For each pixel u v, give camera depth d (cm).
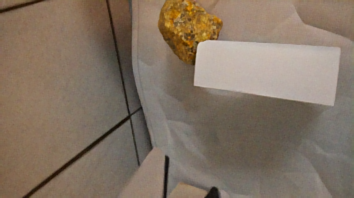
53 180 30.8
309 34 19.9
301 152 23.8
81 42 30.9
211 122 28.9
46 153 29.6
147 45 30.2
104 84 34.5
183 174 35.1
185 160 33.8
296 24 20.2
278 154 25.3
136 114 40.1
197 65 20.4
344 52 18.9
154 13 27.9
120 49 35.8
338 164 22.2
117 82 36.2
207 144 30.5
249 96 24.9
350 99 19.8
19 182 27.7
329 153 22.3
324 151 22.5
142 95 34.0
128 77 37.7
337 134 21.3
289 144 24.2
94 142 34.9
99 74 33.7
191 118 30.5
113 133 37.1
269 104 24.0
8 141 26.2
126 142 39.5
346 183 22.3
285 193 26.5
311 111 21.9
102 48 33.4
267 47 18.2
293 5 19.8
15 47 25.3
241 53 18.9
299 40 20.5
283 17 20.6
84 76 32.0
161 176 7.3
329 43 19.3
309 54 16.9
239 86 19.0
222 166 30.3
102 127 35.4
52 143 30.0
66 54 29.7
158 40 29.0
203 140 30.6
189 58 22.8
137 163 42.3
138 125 40.9
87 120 33.3
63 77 29.8
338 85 20.0
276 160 25.7
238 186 30.0
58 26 28.4
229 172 30.0
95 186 36.0
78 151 33.0
